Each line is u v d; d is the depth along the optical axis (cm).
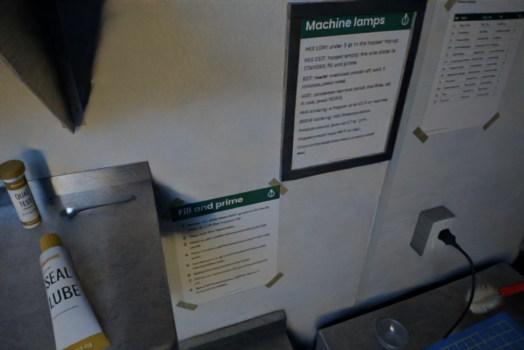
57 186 54.1
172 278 72.4
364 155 71.8
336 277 91.4
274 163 66.1
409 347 86.8
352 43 58.1
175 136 56.7
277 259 80.3
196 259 71.8
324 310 97.5
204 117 56.7
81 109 49.8
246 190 67.2
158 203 62.1
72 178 54.3
